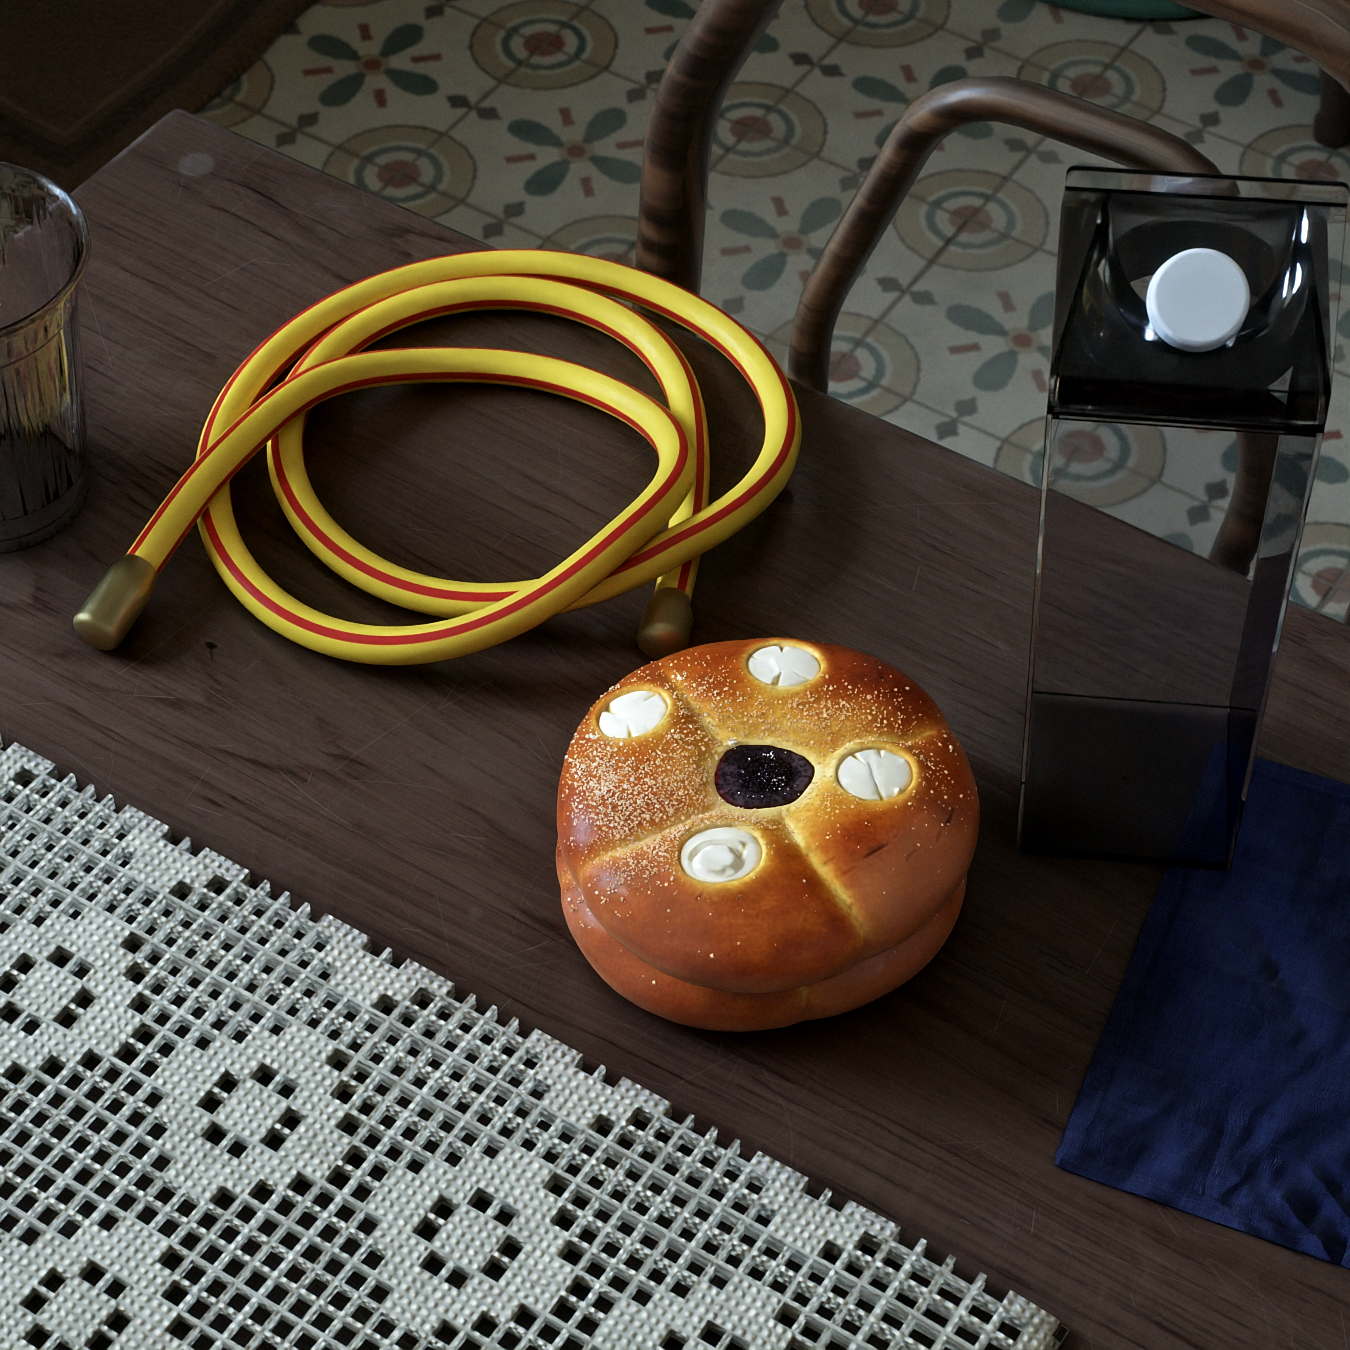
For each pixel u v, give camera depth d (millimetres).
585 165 2394
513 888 965
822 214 2358
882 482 1088
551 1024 930
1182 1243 882
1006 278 2311
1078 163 2403
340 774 995
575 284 1149
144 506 1075
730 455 1096
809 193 2375
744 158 2402
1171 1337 861
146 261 1162
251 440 1063
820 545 1067
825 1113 910
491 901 961
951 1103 913
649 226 1287
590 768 920
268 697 1017
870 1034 929
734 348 1118
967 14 2531
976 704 1019
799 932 883
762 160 2401
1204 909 961
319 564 1058
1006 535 1071
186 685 1020
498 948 949
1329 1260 877
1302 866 972
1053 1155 901
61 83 2443
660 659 958
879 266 2318
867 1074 919
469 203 2362
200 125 1218
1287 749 1007
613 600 1048
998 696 1021
